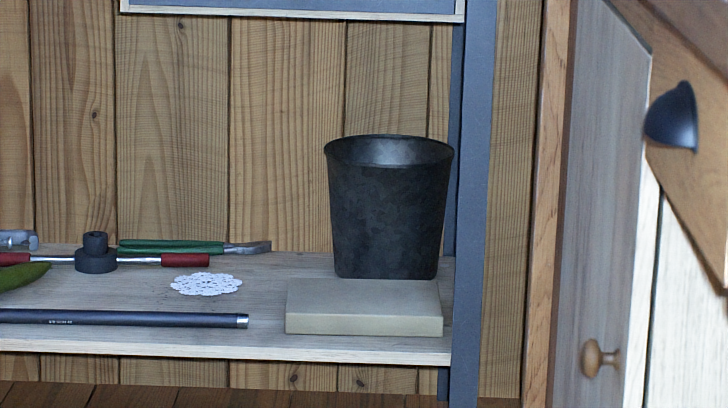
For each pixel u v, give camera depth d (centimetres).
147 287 234.5
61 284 234.8
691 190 106.9
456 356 210.3
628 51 137.7
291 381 263.7
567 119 184.6
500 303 259.1
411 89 249.7
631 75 135.5
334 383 263.6
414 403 260.0
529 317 200.2
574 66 178.4
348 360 211.9
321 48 248.3
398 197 231.4
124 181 255.0
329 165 236.9
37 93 251.4
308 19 247.1
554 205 196.1
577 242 170.1
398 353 211.5
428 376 262.8
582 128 169.0
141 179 254.8
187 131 252.5
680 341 132.0
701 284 130.6
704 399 133.4
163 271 242.1
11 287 228.7
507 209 254.7
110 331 216.0
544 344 201.1
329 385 263.7
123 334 215.0
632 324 132.0
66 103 251.7
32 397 258.0
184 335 215.3
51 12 247.8
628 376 133.2
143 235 257.4
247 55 248.9
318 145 252.6
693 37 92.8
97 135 253.0
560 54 190.9
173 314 217.8
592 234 157.9
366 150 247.7
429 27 247.1
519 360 261.7
